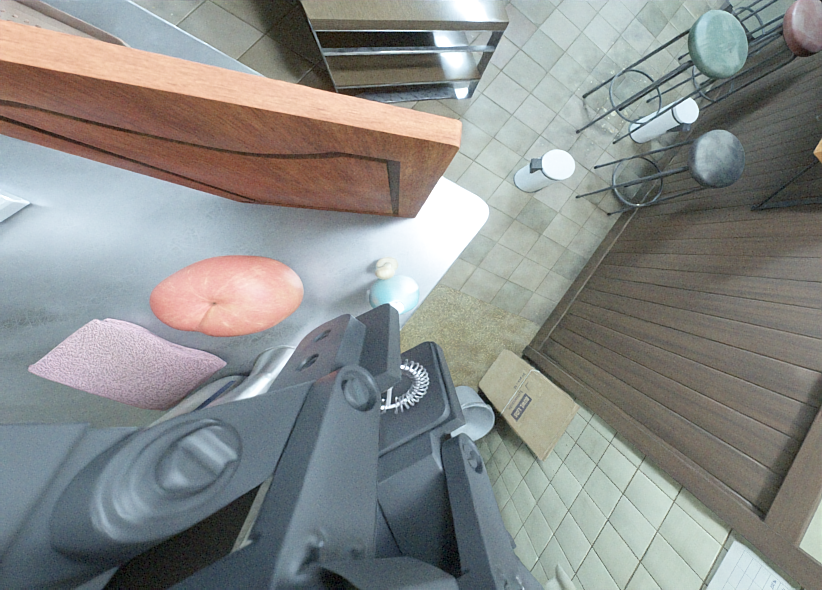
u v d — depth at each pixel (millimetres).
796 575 452
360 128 69
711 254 974
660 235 1230
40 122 76
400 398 69
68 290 195
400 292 170
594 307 1258
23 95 61
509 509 936
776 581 470
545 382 1087
